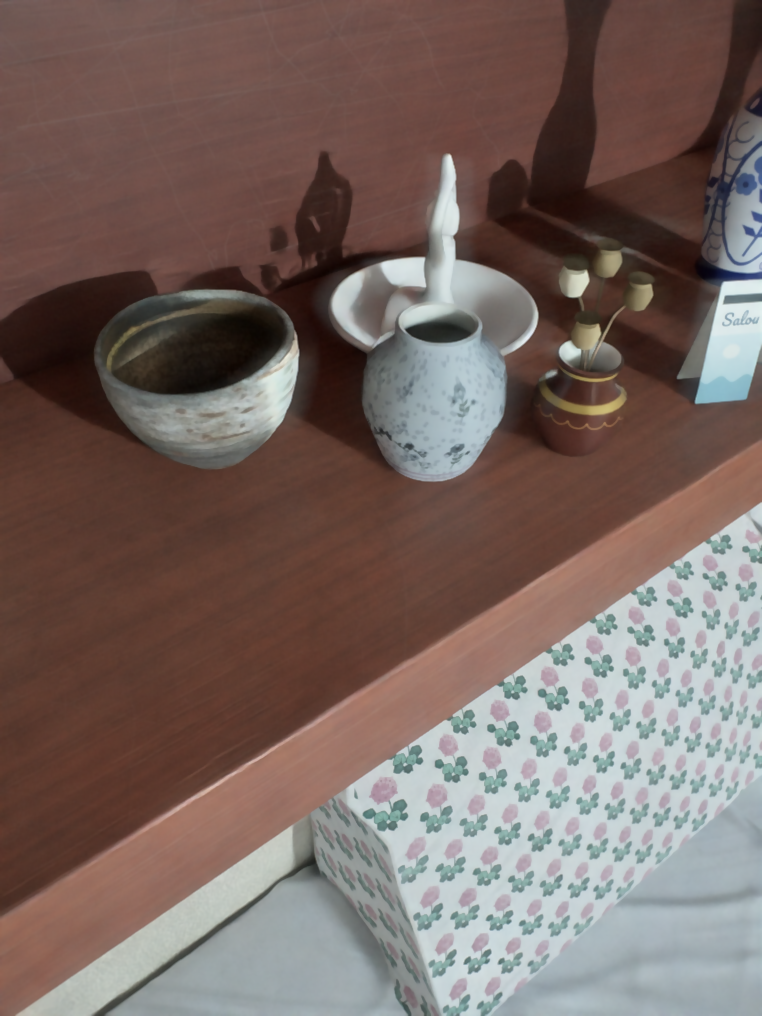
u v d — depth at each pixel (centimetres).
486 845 87.4
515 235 58.1
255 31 41.4
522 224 59.5
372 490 37.8
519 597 33.4
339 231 52.1
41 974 28.0
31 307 42.5
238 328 39.5
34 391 43.3
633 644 96.0
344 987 100.6
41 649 30.9
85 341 45.6
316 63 44.5
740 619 105.8
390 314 46.0
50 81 37.0
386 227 54.4
